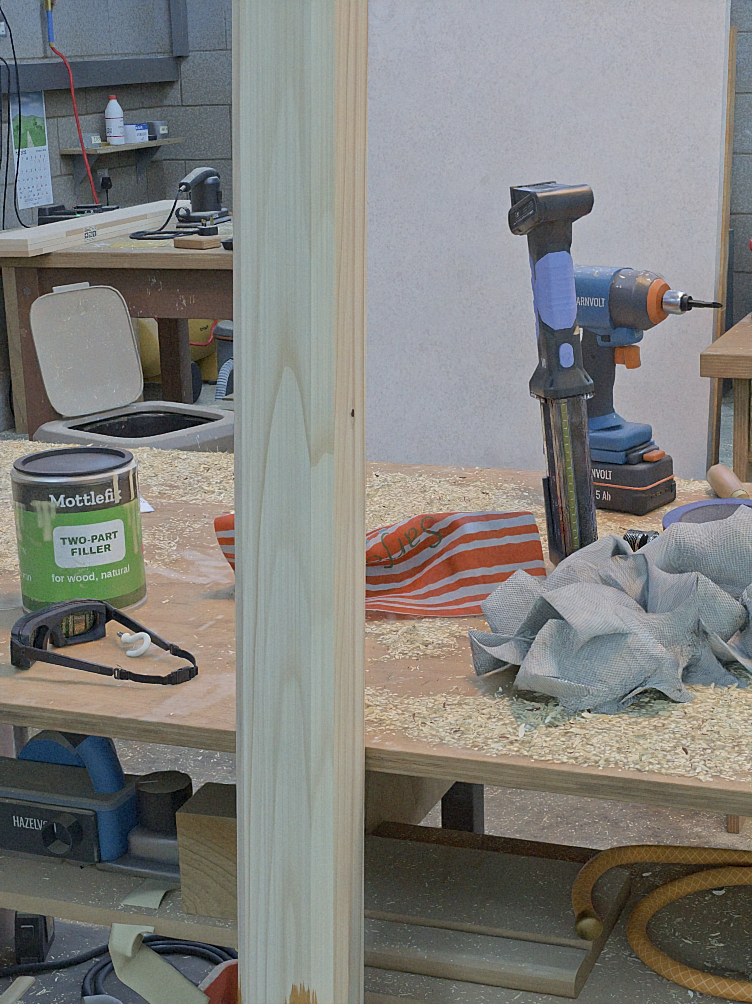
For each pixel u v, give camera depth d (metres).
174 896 1.638
